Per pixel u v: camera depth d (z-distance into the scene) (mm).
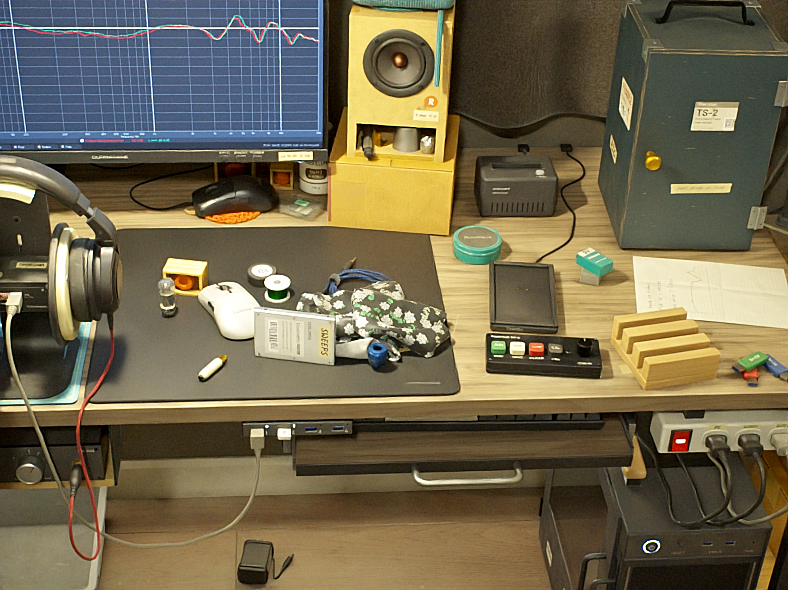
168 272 1705
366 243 1845
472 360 1632
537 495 2516
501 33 1922
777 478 2235
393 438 1657
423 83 1762
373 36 1733
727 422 1623
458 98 2026
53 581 2283
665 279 1800
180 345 1630
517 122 1999
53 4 1653
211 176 1996
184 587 2288
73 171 1994
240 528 2413
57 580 2285
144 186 1964
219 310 1648
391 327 1605
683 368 1591
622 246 1853
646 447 1937
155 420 1544
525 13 1903
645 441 1955
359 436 1658
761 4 1953
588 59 2000
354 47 1744
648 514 1825
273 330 1589
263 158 1788
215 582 2300
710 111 1738
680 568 1841
